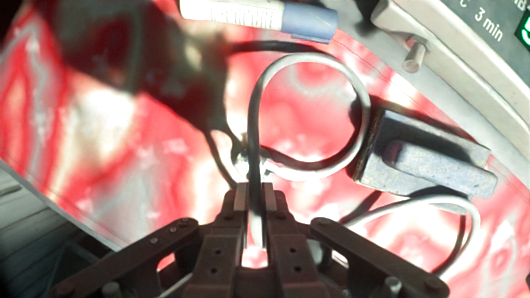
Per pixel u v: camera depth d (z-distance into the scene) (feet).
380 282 0.293
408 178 0.693
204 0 0.587
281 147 0.725
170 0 0.651
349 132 0.726
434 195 0.679
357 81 0.680
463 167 0.597
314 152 0.731
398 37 0.635
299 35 0.632
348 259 0.325
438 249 0.798
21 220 1.816
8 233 1.715
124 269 0.266
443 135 0.677
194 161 0.723
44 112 0.683
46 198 0.728
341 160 0.717
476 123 0.739
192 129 0.708
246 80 0.692
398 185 0.695
